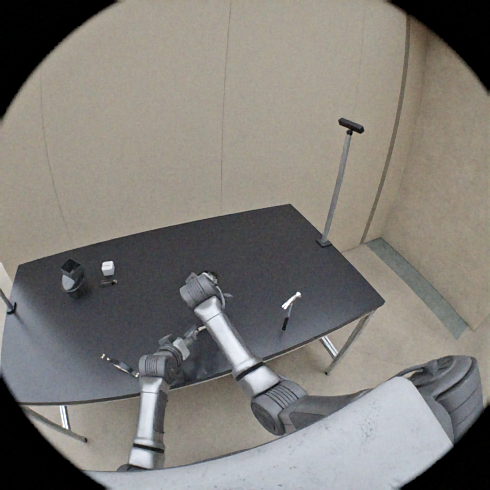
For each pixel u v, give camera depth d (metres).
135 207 1.276
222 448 1.054
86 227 1.191
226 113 1.183
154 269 1.044
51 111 0.739
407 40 1.203
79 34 0.561
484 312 1.509
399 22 1.049
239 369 0.461
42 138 0.789
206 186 1.402
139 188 1.225
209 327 0.518
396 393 0.109
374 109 1.534
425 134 1.777
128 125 0.999
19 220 0.927
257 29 0.920
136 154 1.108
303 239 1.274
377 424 0.095
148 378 0.480
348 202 2.024
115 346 0.742
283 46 1.032
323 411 0.288
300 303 0.963
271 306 0.945
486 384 1.159
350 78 1.301
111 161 1.064
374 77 1.351
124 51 0.748
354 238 2.392
